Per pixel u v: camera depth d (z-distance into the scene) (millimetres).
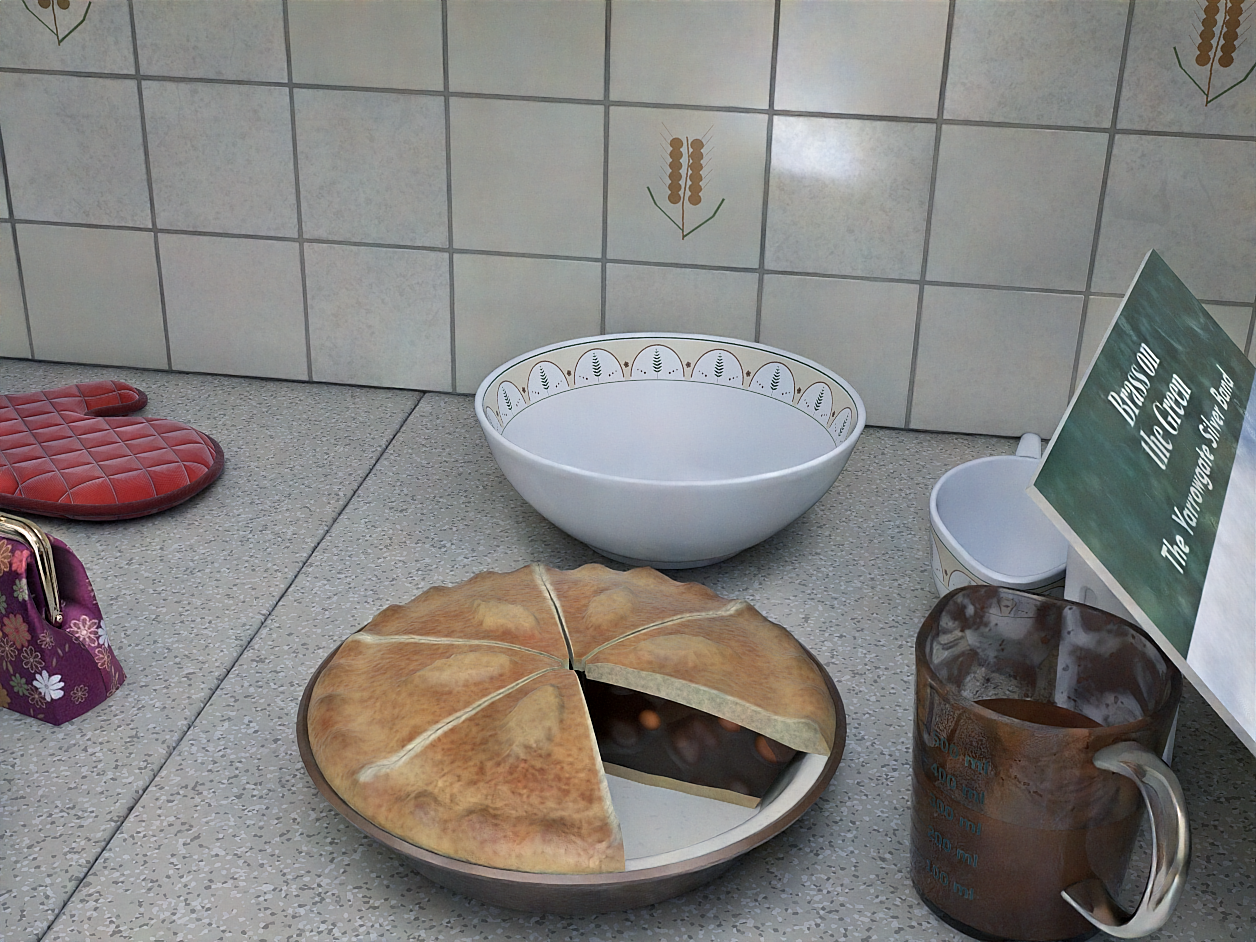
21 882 664
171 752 755
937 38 1006
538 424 1002
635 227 1089
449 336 1144
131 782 729
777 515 877
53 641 760
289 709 786
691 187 1071
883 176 1048
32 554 758
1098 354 662
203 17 1070
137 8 1074
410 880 672
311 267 1137
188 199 1128
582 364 1031
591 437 1025
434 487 1021
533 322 1129
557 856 609
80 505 946
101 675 783
